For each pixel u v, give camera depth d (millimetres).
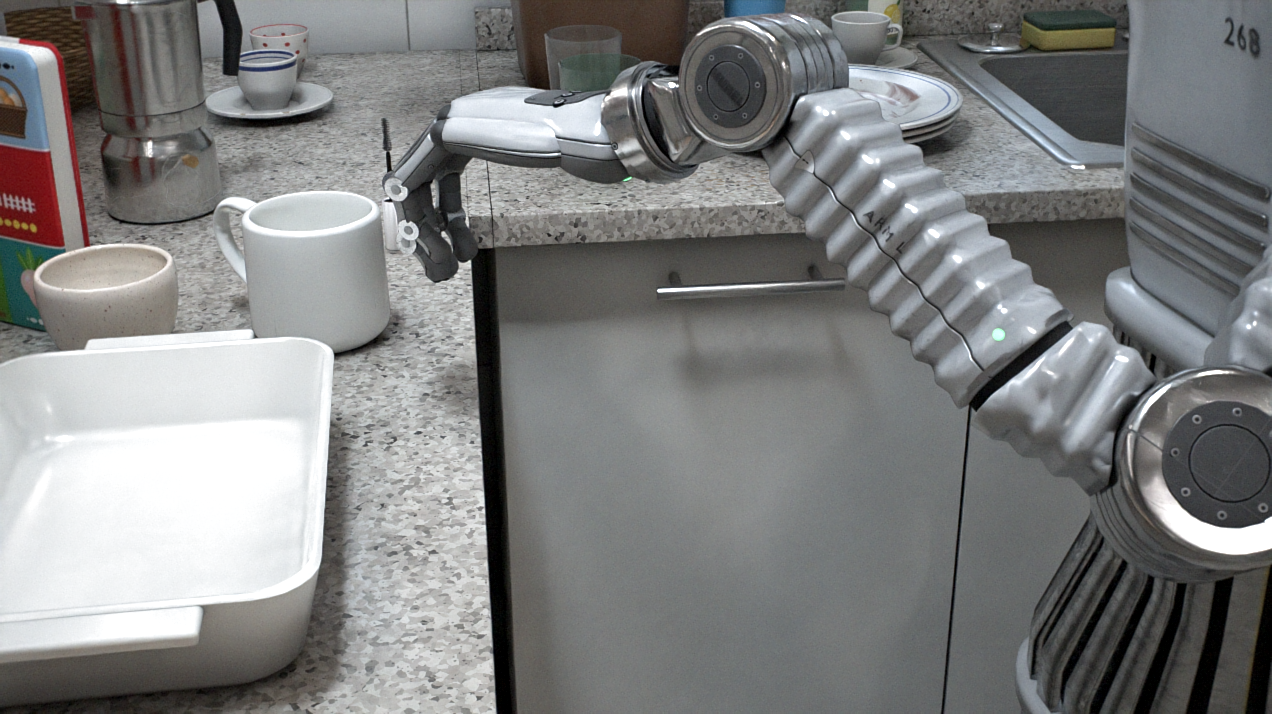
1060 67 1824
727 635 1567
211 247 1250
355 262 1032
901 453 1503
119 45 1240
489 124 854
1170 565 709
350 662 733
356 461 916
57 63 1025
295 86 1662
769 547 1530
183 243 1260
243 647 697
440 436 944
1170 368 1040
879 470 1508
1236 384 692
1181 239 1021
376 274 1052
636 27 1664
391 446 933
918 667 1610
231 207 1085
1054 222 1421
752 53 757
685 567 1528
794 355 1447
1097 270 1446
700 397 1454
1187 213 1003
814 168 758
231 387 937
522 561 1505
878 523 1533
